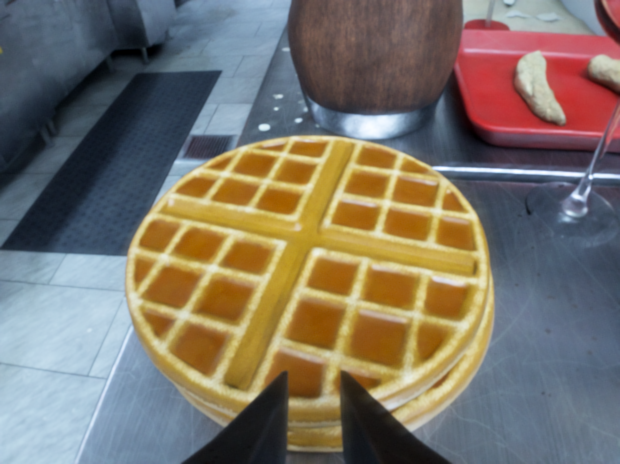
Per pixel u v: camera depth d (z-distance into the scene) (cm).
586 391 18.4
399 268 19.2
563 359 19.6
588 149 30.4
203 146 194.8
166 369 16.7
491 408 18.3
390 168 24.4
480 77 39.4
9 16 161.5
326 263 19.9
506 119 34.1
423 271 19.0
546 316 21.4
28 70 175.5
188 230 21.8
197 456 7.7
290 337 17.3
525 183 28.8
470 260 19.5
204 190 24.2
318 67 29.6
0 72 160.2
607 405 17.8
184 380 16.2
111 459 17.6
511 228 25.8
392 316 17.5
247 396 15.4
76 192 176.0
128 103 228.4
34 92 180.4
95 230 158.9
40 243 155.6
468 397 18.7
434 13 26.2
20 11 171.7
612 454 16.4
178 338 17.4
